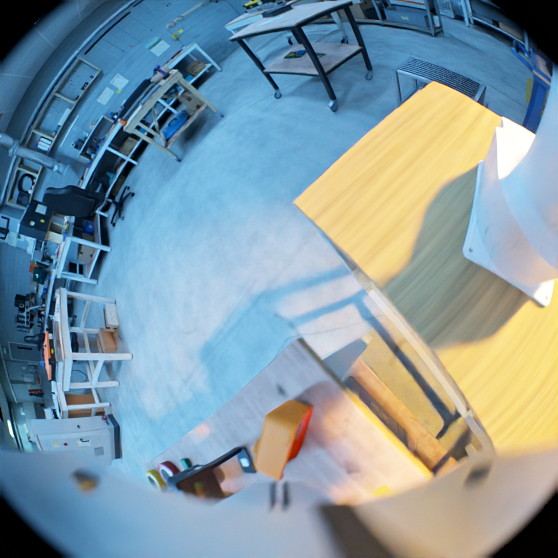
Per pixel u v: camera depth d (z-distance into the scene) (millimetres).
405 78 1068
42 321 3246
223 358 1372
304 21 605
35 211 1919
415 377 847
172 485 131
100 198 2152
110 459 1787
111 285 2479
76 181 2718
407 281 188
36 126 1344
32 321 3279
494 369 126
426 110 193
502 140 89
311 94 1463
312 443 197
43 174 2065
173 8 1274
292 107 1525
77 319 3402
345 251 223
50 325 1348
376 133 225
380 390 735
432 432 725
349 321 1057
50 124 1583
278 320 1240
